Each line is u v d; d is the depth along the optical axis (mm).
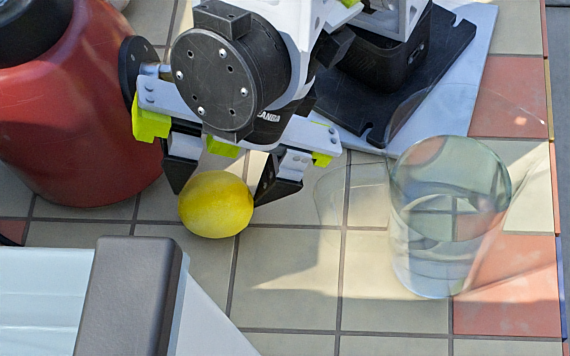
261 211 528
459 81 563
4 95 401
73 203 508
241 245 518
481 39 579
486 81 574
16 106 408
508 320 495
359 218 526
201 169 543
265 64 312
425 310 498
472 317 495
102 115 438
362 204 531
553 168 544
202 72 309
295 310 498
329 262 512
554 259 513
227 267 511
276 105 358
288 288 504
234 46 293
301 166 468
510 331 491
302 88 385
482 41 578
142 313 174
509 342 488
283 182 470
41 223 525
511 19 599
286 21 317
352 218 526
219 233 487
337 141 475
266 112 394
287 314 497
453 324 494
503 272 509
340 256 515
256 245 518
